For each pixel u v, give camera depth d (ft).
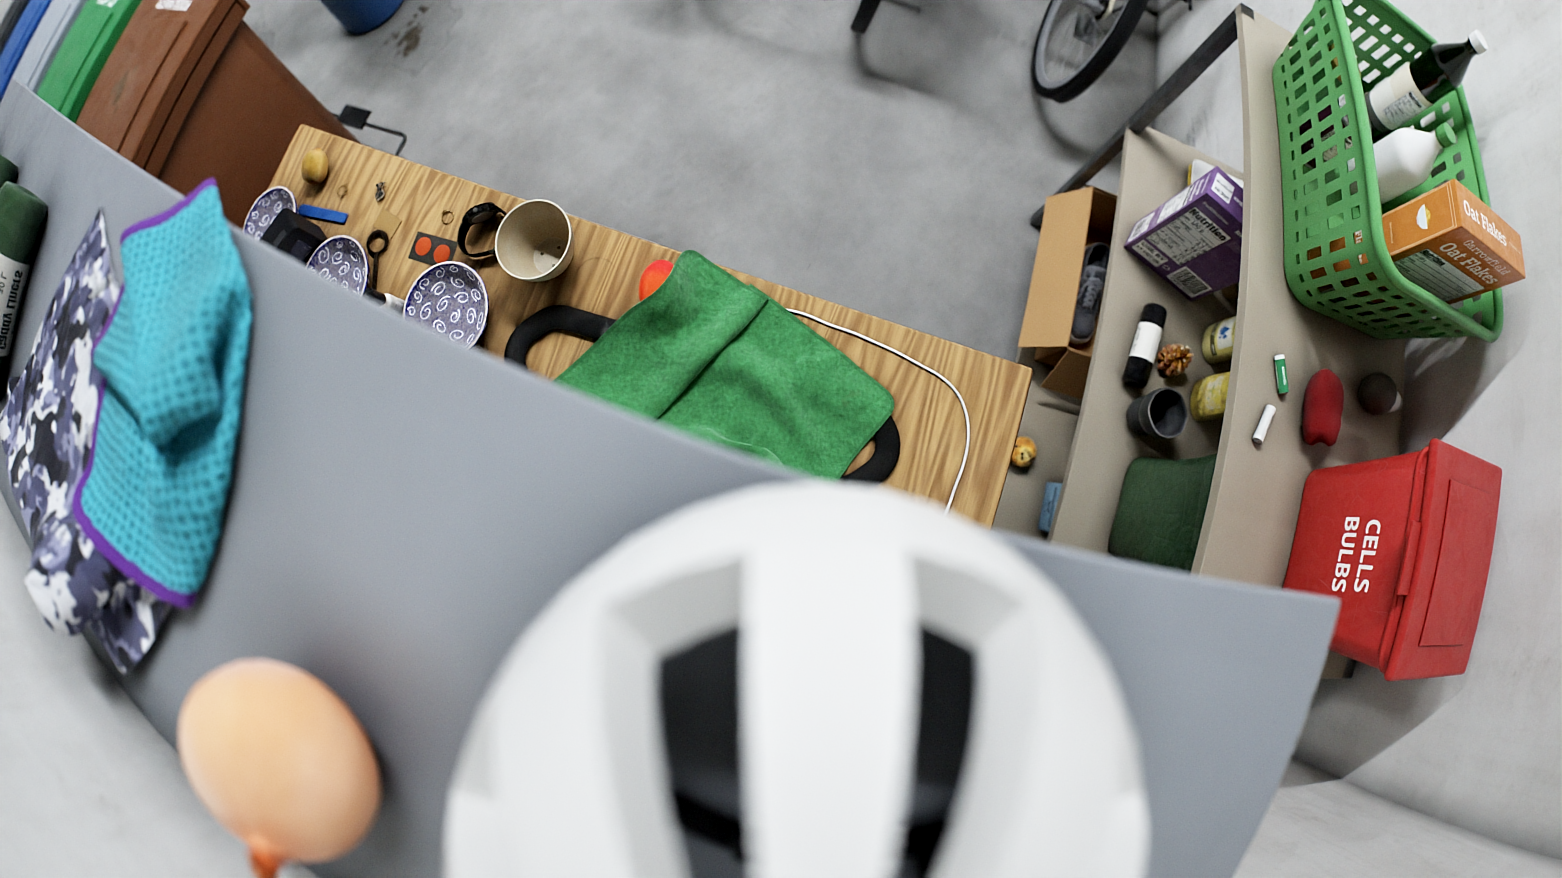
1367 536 1.473
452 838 0.288
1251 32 2.535
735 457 0.619
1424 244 1.485
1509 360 1.490
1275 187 2.288
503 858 0.294
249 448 0.563
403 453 0.588
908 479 2.266
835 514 0.448
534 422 0.611
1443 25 2.073
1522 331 1.441
